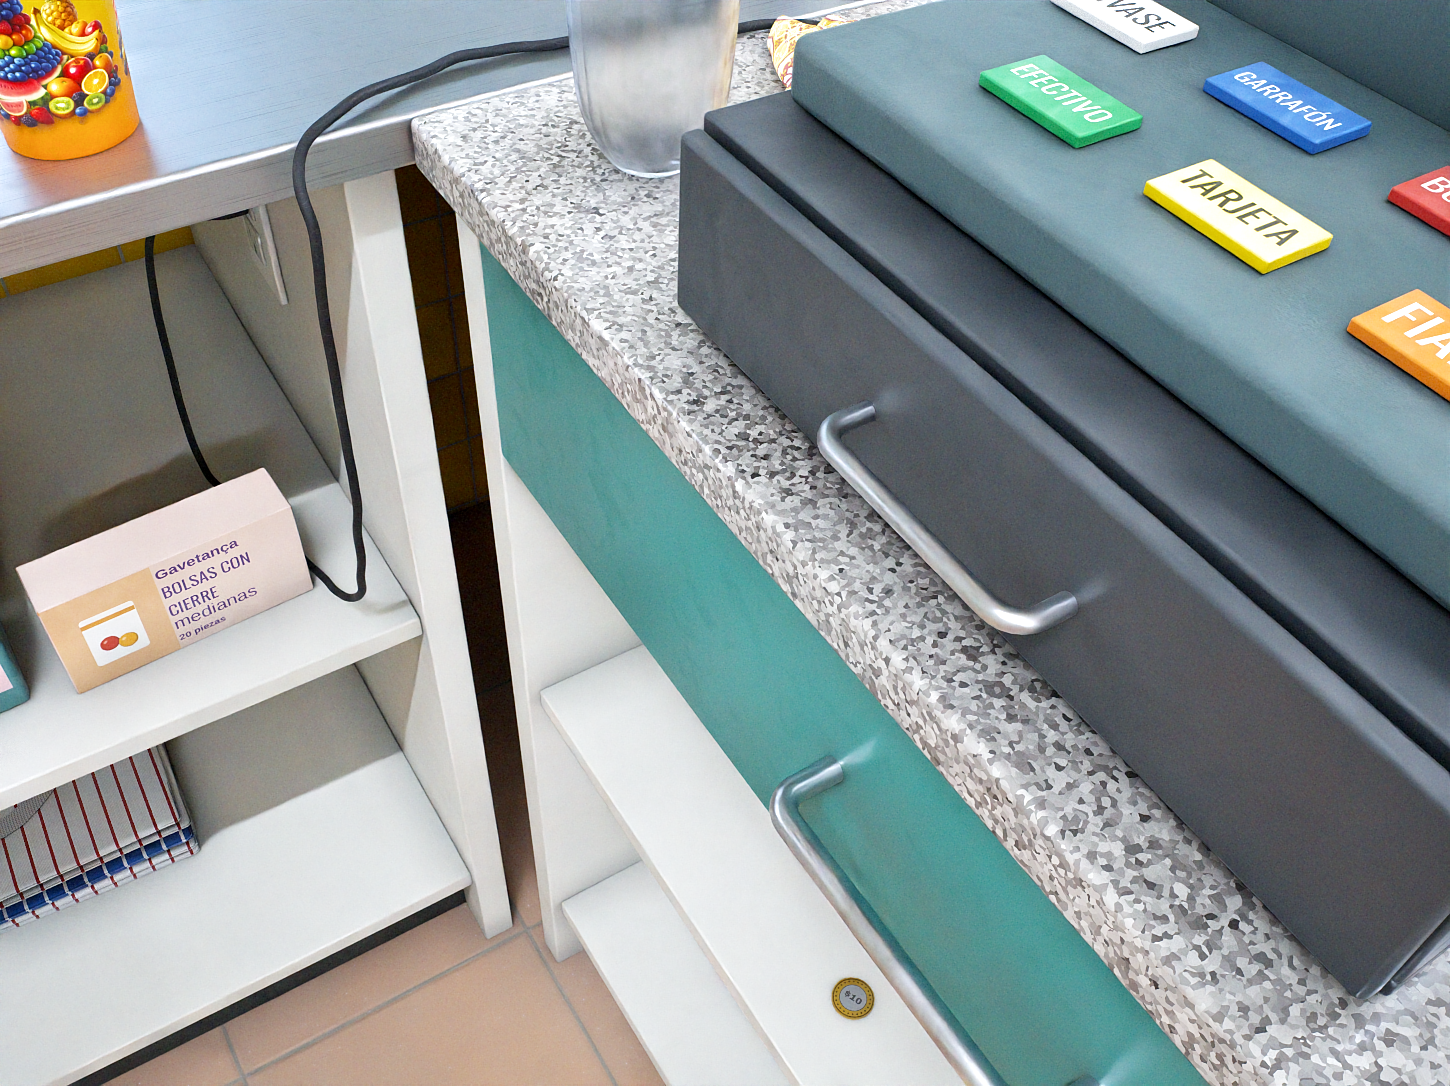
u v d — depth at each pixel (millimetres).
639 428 604
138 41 718
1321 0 477
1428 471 326
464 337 1578
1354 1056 349
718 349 548
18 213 598
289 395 1138
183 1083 1226
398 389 823
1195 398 374
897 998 846
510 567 904
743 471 497
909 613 452
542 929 1352
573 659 1005
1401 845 312
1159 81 464
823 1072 811
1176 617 352
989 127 435
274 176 654
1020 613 382
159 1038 1151
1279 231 389
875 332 427
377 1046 1260
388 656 1199
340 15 748
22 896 1168
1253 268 385
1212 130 441
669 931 1228
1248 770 350
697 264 516
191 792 1308
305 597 994
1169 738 374
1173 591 350
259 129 657
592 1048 1268
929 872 515
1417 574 331
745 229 474
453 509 1754
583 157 649
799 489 492
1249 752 347
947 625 449
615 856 1246
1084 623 388
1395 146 440
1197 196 401
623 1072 1253
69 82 605
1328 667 324
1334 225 403
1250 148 434
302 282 907
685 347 548
